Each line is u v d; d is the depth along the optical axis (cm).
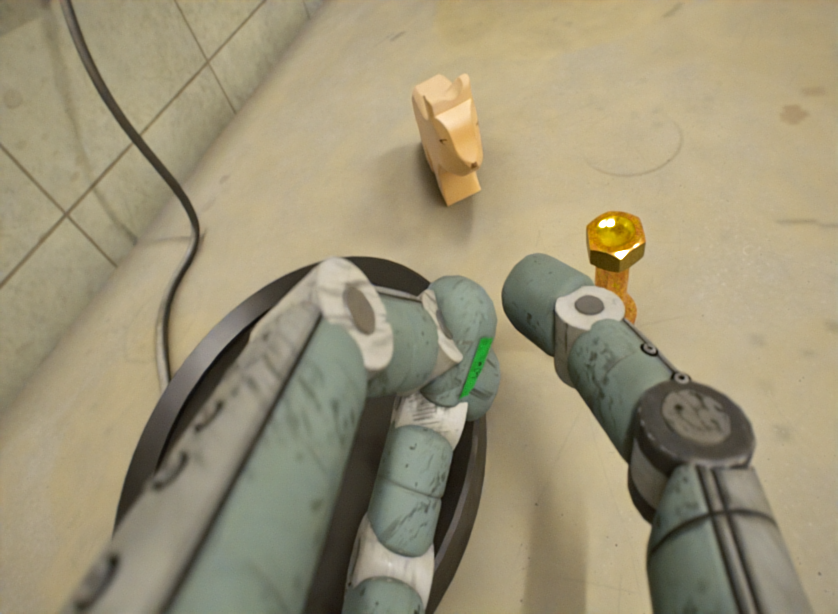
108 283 35.9
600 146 27.2
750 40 28.6
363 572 9.4
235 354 24.1
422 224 28.1
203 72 44.1
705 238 21.2
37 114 31.3
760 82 26.1
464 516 15.7
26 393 30.7
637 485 8.0
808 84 24.8
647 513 7.9
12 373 30.6
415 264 26.2
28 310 31.3
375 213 30.3
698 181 23.3
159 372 26.6
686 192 23.1
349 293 6.7
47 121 31.9
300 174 36.4
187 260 33.3
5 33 29.4
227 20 46.6
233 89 47.7
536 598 15.1
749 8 30.6
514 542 16.3
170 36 40.6
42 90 31.5
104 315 33.4
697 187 23.1
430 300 9.8
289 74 50.0
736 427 7.1
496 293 23.2
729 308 18.9
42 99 31.5
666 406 7.5
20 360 31.0
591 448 17.3
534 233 24.7
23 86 30.5
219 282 31.3
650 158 25.3
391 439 10.4
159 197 40.2
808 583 13.3
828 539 13.7
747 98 25.7
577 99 30.7
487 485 17.7
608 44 33.4
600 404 8.8
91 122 34.6
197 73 43.4
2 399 30.1
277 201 35.1
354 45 49.0
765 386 16.7
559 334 10.4
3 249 29.8
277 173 37.7
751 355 17.5
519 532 16.4
